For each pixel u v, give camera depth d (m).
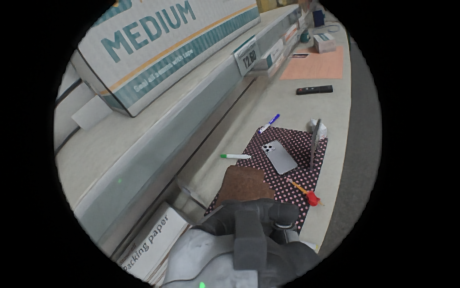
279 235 0.133
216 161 0.642
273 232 0.148
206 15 0.173
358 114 1.403
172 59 0.155
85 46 0.096
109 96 0.135
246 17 0.229
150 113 0.129
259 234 0.061
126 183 0.101
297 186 0.420
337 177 0.394
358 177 1.016
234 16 0.209
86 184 0.087
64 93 0.250
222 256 0.067
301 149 0.511
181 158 0.504
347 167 1.117
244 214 0.083
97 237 0.087
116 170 0.095
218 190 0.536
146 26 0.128
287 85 0.835
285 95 0.775
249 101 0.774
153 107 0.137
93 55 0.103
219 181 0.563
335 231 0.852
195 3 0.158
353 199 0.931
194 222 0.482
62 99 0.249
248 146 0.626
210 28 0.182
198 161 0.567
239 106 0.713
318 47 0.936
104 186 0.090
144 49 0.132
